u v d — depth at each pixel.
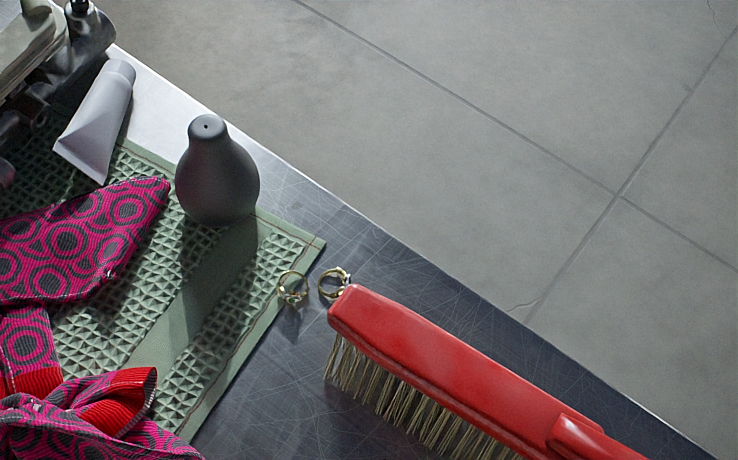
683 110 1.824
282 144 1.693
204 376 0.472
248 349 0.483
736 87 1.877
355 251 0.527
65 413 0.410
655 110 1.818
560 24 1.946
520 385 0.420
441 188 1.660
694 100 1.844
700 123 1.807
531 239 1.609
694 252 1.618
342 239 0.531
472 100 1.794
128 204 0.517
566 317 1.520
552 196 1.668
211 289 0.503
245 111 1.734
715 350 1.503
